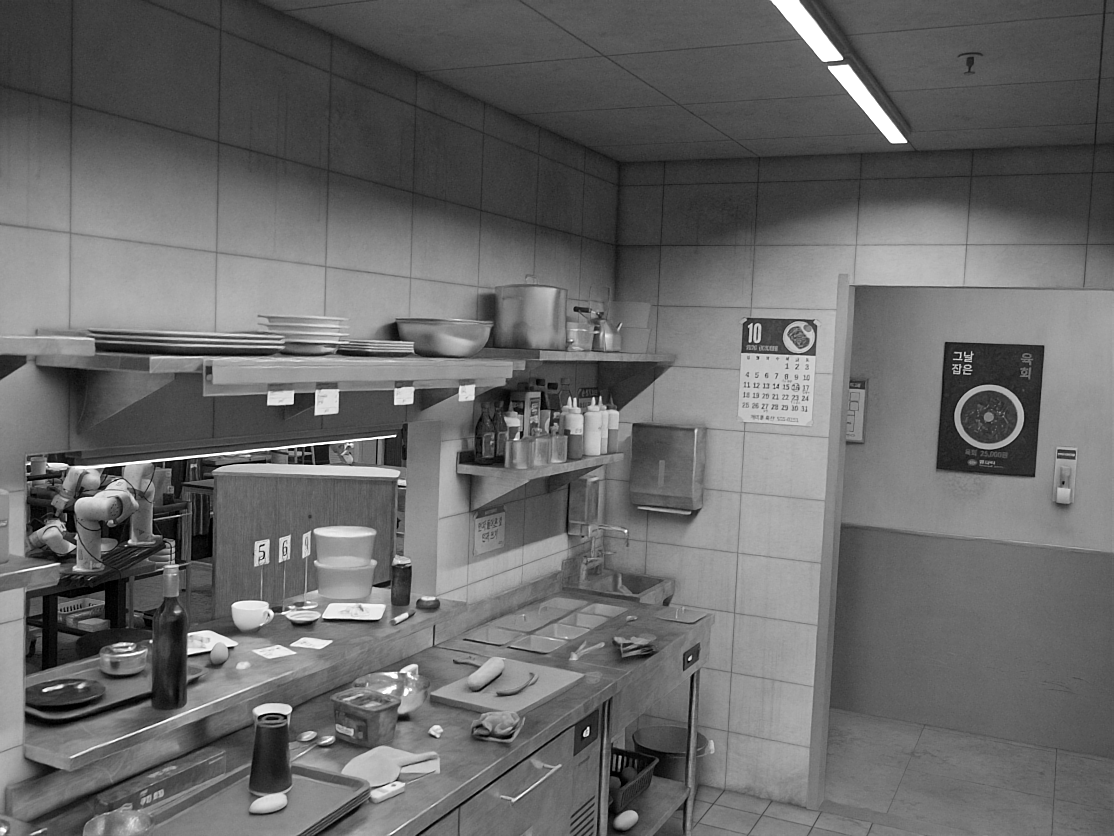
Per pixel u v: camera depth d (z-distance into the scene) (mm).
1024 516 5153
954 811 4368
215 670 2609
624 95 3340
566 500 4301
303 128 2721
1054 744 5143
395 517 6153
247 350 2220
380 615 3161
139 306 2287
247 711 2650
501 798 2541
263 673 2601
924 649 5383
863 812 4320
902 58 2800
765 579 4369
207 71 2415
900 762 4874
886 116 3282
